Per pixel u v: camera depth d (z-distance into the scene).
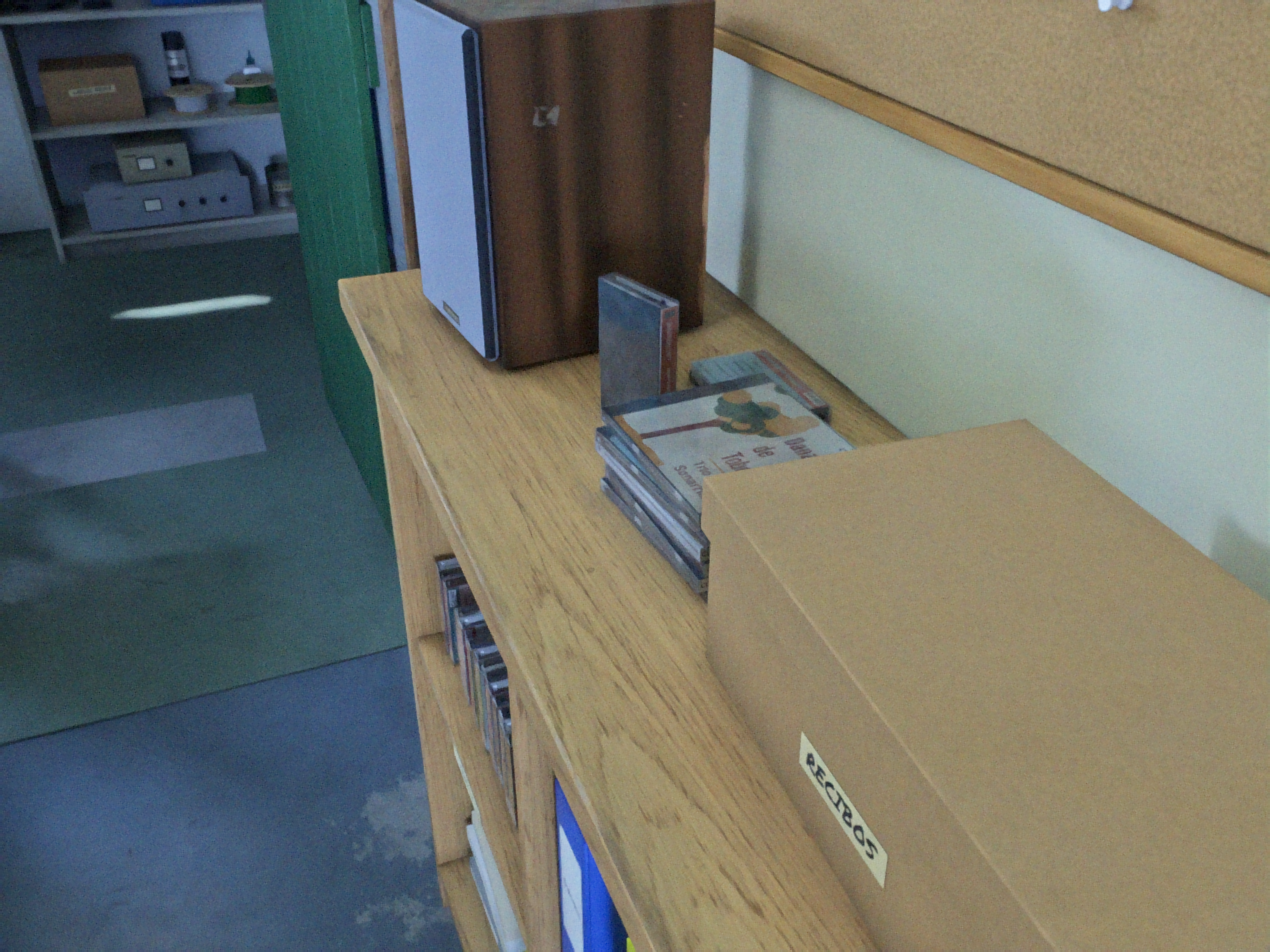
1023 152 0.652
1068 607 0.483
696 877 0.505
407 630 1.304
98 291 3.360
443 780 1.432
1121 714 0.429
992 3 0.652
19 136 3.648
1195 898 0.360
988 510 0.546
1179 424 0.602
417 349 0.963
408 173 1.619
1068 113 0.614
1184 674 0.448
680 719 0.589
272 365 2.950
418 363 0.941
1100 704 0.433
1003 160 0.661
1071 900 0.359
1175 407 0.602
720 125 1.032
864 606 0.483
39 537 2.292
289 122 2.308
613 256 0.918
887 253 0.823
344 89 1.683
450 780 1.436
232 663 1.970
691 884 0.502
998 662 0.453
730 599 0.575
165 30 3.654
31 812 1.693
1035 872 0.368
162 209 3.579
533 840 0.841
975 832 0.381
